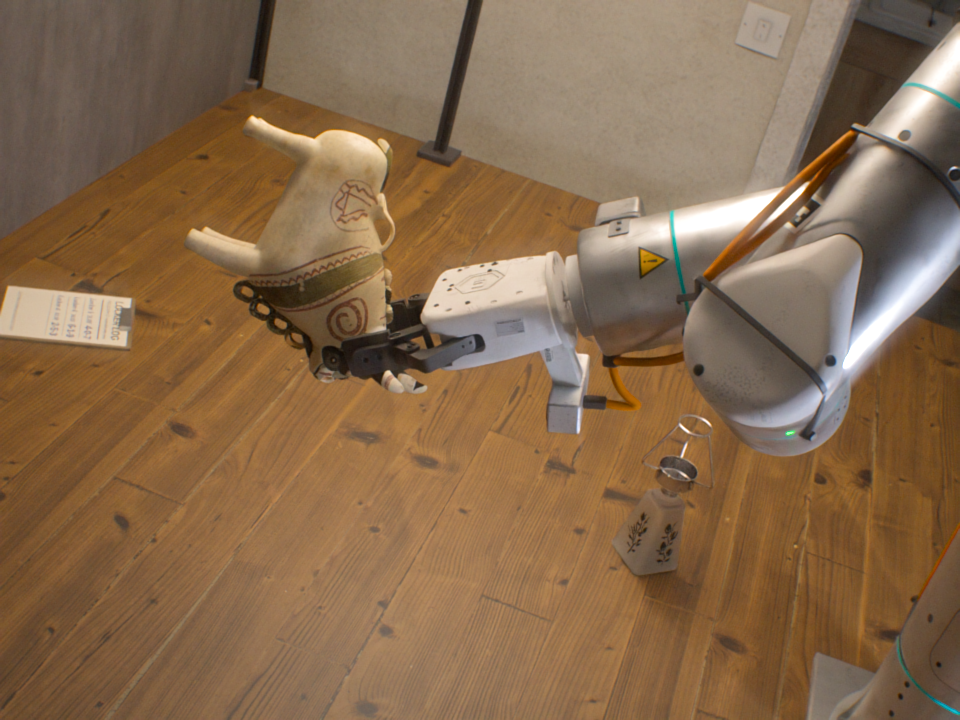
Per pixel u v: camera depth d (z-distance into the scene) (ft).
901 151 2.498
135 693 3.380
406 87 8.638
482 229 6.261
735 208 2.958
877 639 4.325
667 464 4.280
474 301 3.081
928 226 2.477
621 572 4.314
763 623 4.260
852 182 2.531
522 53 8.268
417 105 8.674
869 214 2.489
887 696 3.624
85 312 4.819
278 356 4.912
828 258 2.475
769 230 2.549
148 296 5.046
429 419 4.801
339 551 4.067
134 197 5.705
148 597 3.691
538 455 4.774
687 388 5.447
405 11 8.387
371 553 4.096
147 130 6.091
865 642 4.297
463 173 6.774
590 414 5.095
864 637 4.318
